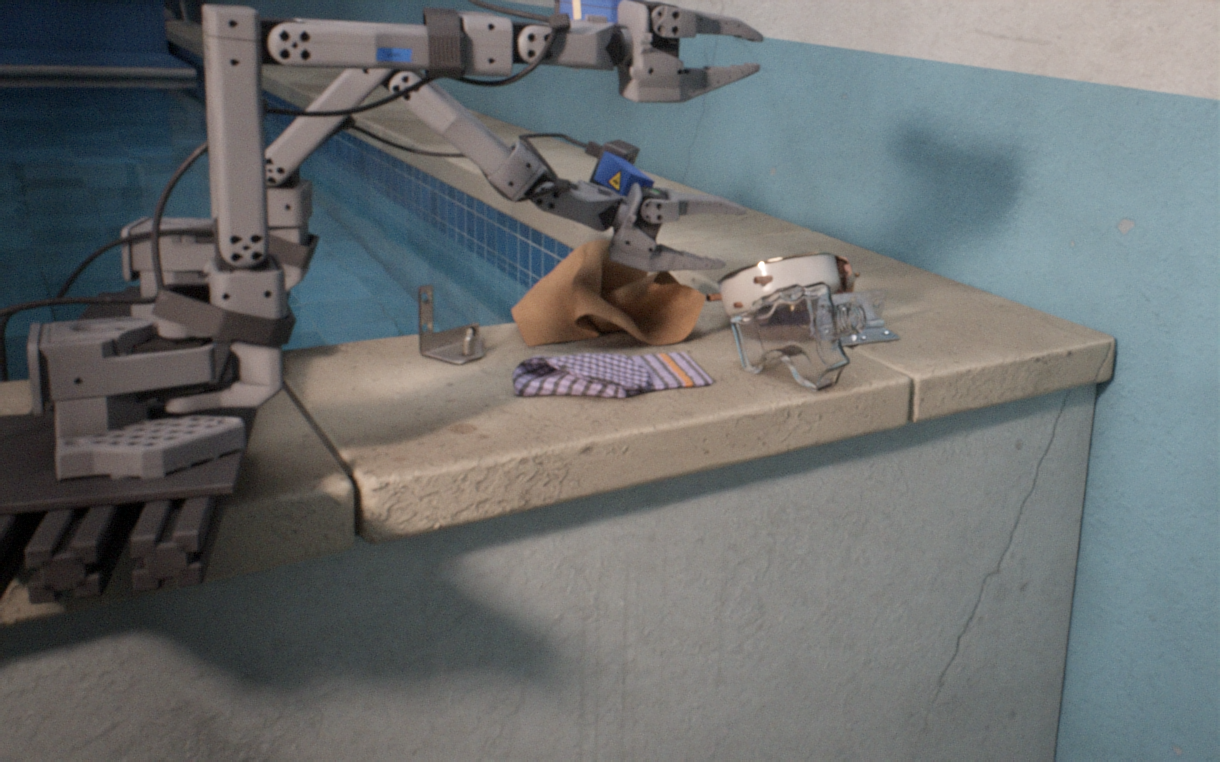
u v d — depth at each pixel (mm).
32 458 632
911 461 1060
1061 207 1235
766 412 912
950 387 1040
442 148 2029
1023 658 1227
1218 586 1112
